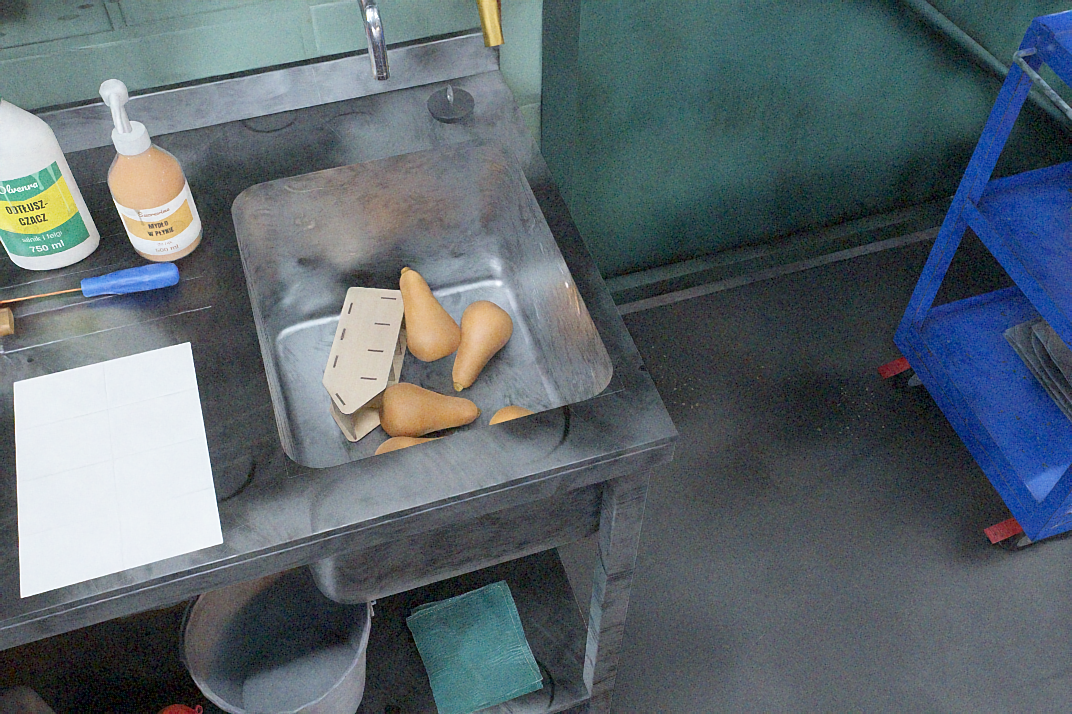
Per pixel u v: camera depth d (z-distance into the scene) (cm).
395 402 126.3
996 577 189.7
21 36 114.6
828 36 191.9
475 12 130.0
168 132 127.3
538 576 168.1
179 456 99.7
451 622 162.0
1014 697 176.4
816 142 213.7
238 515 96.0
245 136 127.5
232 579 96.3
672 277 224.4
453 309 144.0
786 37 189.9
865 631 183.2
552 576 168.1
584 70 181.0
